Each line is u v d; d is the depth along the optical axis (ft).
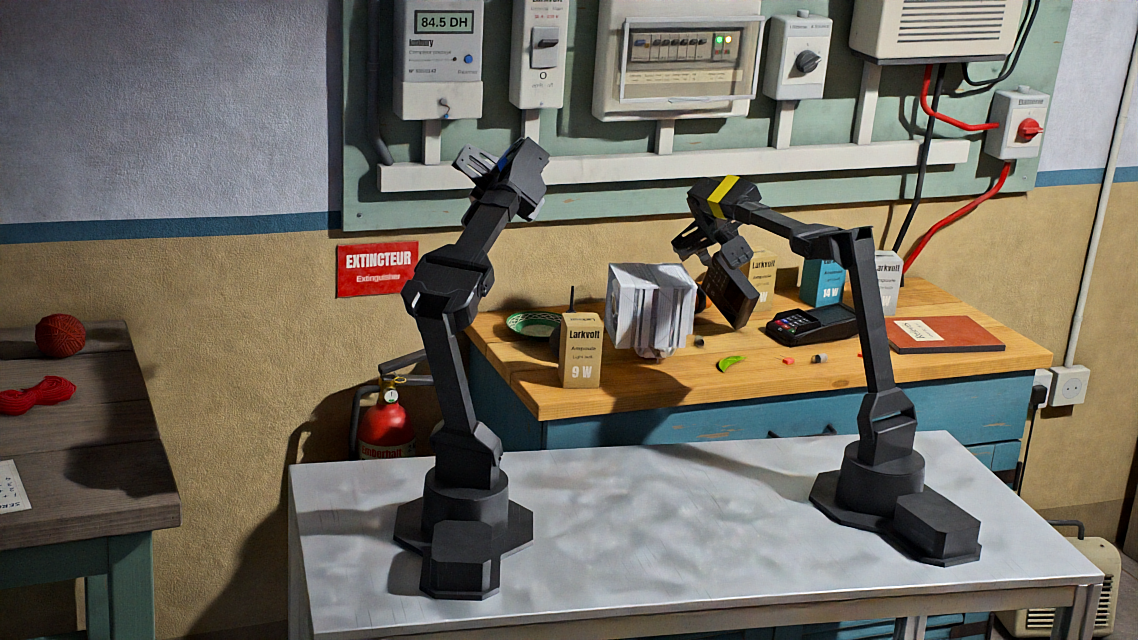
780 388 8.590
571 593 6.795
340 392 9.167
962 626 9.884
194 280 8.572
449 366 6.599
